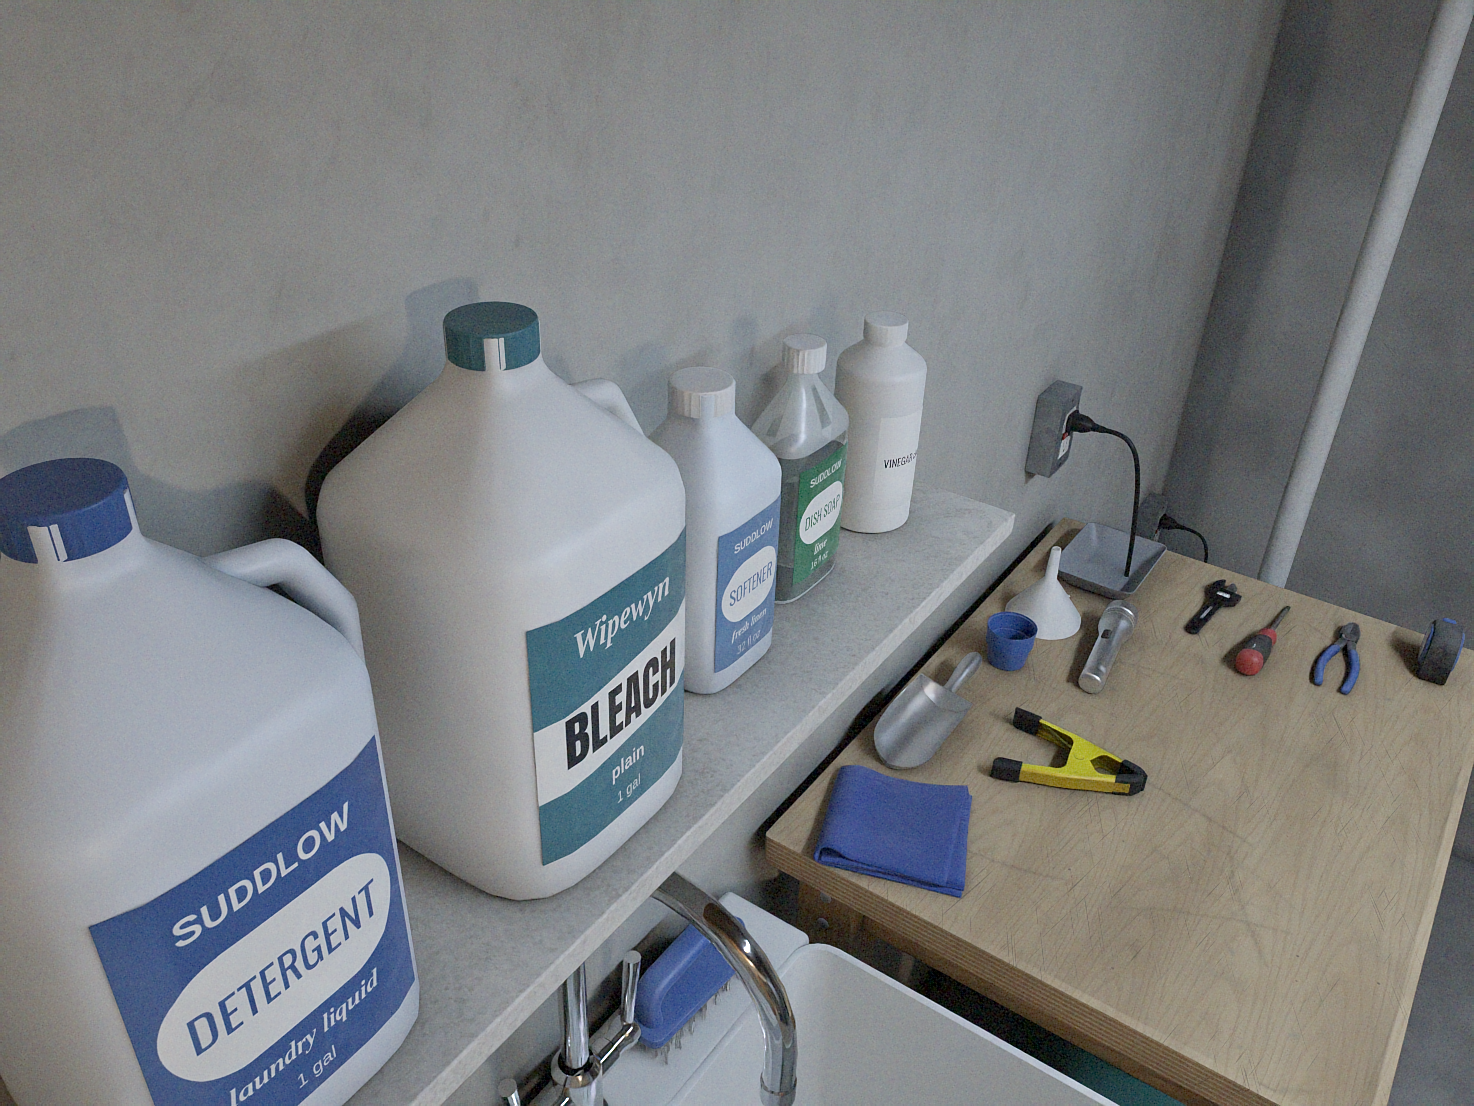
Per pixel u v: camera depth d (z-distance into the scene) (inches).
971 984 49.59
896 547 37.90
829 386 43.16
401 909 21.15
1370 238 69.94
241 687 17.04
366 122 23.20
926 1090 46.70
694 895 30.92
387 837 20.14
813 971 47.47
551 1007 41.20
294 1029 19.33
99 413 20.65
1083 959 44.97
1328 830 51.10
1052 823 50.96
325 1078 20.43
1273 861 49.48
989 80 45.84
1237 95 77.54
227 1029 18.08
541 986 23.83
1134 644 62.11
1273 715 57.54
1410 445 87.48
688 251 33.33
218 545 23.58
